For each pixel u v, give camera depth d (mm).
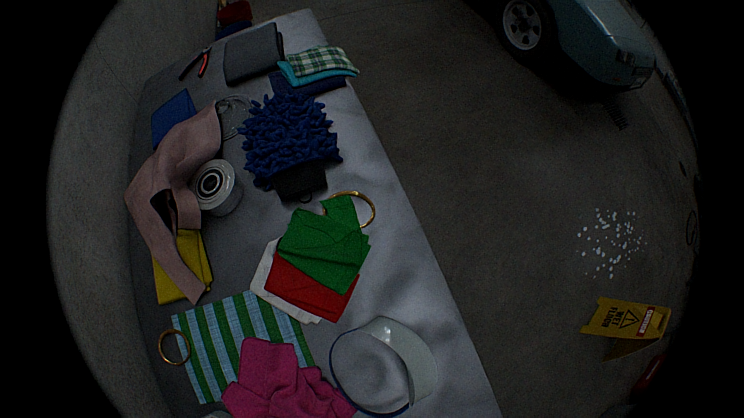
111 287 383
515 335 1225
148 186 508
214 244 483
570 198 1495
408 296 456
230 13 1806
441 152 1591
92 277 327
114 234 451
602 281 1302
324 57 624
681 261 1288
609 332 997
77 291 258
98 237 386
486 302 1292
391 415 355
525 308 1273
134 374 328
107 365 254
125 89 573
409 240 490
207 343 414
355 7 2164
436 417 378
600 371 1093
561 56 1474
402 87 1771
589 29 1110
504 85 1813
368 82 1786
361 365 414
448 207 1471
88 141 385
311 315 437
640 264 1322
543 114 1728
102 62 409
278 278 441
